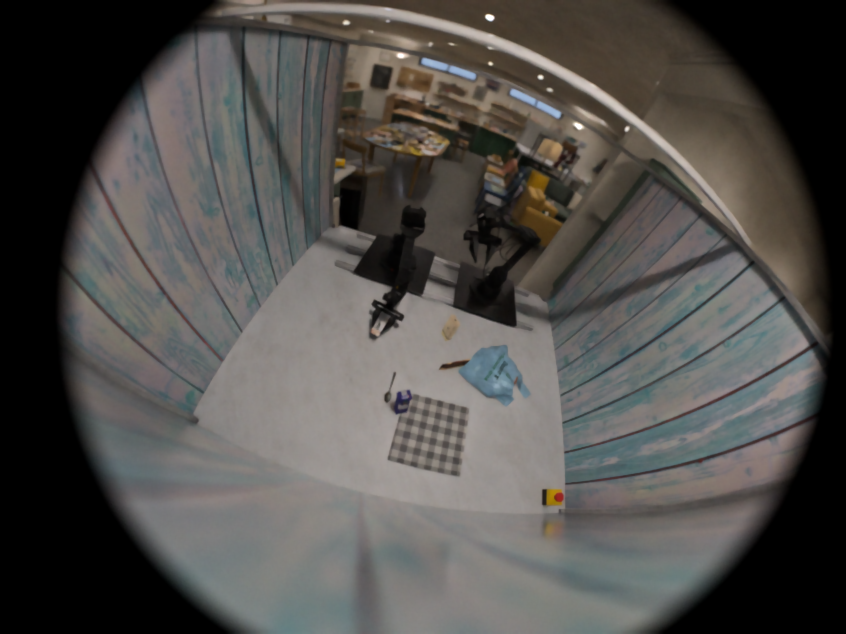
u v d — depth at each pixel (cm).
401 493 69.5
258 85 42.6
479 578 12.0
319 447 70.3
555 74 30.5
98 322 23.3
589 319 112.2
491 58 364.9
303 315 98.1
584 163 636.6
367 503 43.3
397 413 85.1
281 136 64.1
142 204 28.0
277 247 92.0
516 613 7.0
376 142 266.3
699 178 35.2
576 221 171.8
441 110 590.2
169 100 22.7
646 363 72.1
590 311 113.1
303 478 51.3
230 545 7.0
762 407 29.8
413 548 17.9
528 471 86.3
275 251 91.5
